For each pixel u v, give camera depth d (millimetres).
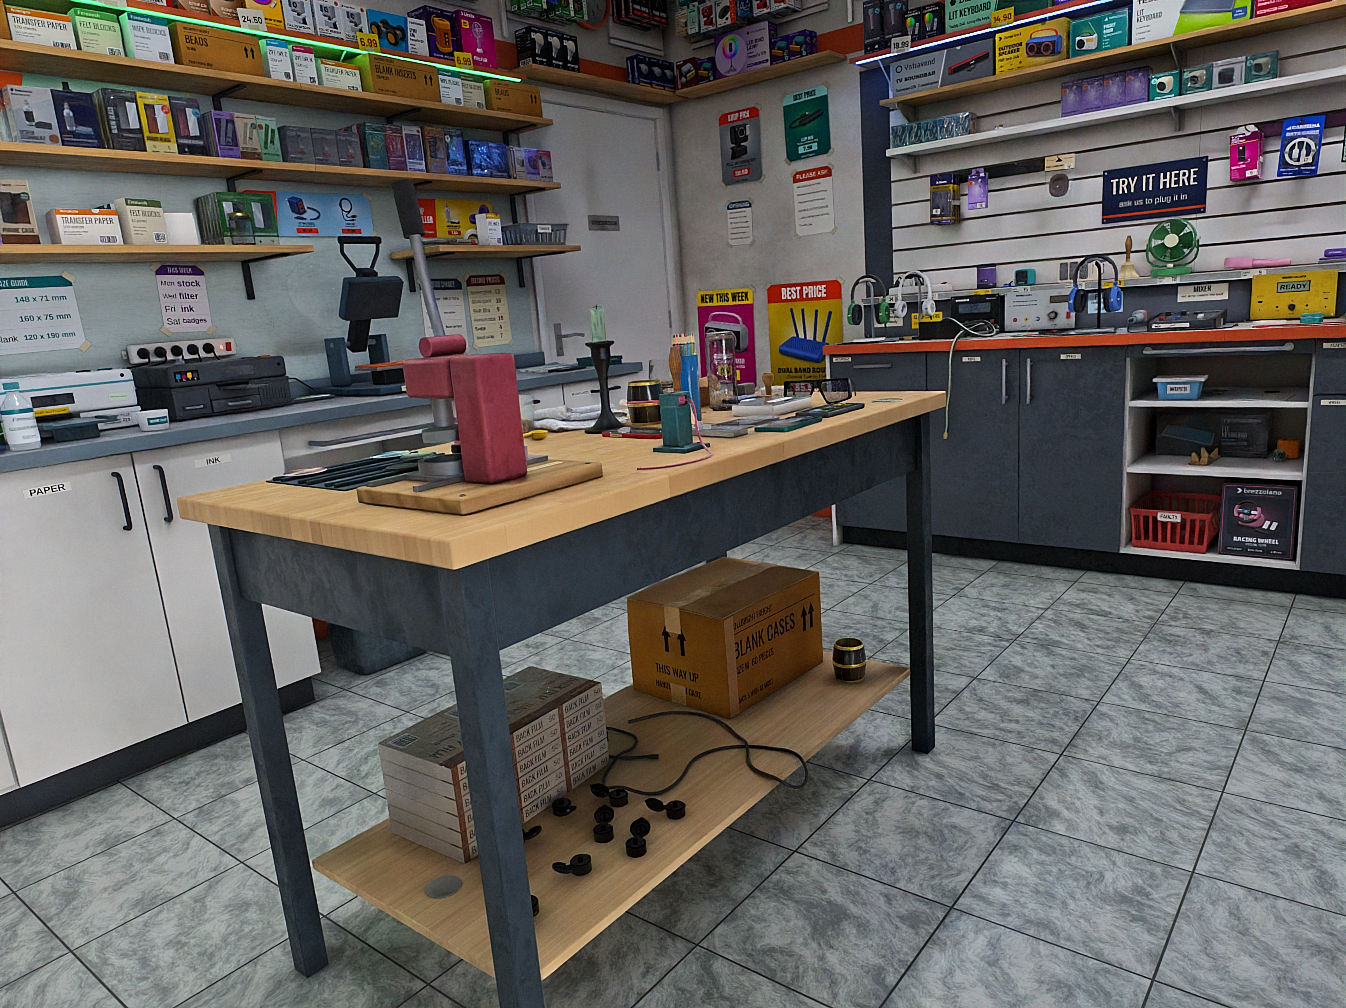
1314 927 1552
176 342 2907
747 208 4570
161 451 2385
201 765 2475
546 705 1728
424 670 3031
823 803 2050
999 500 3609
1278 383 3331
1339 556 2950
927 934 1609
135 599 2364
